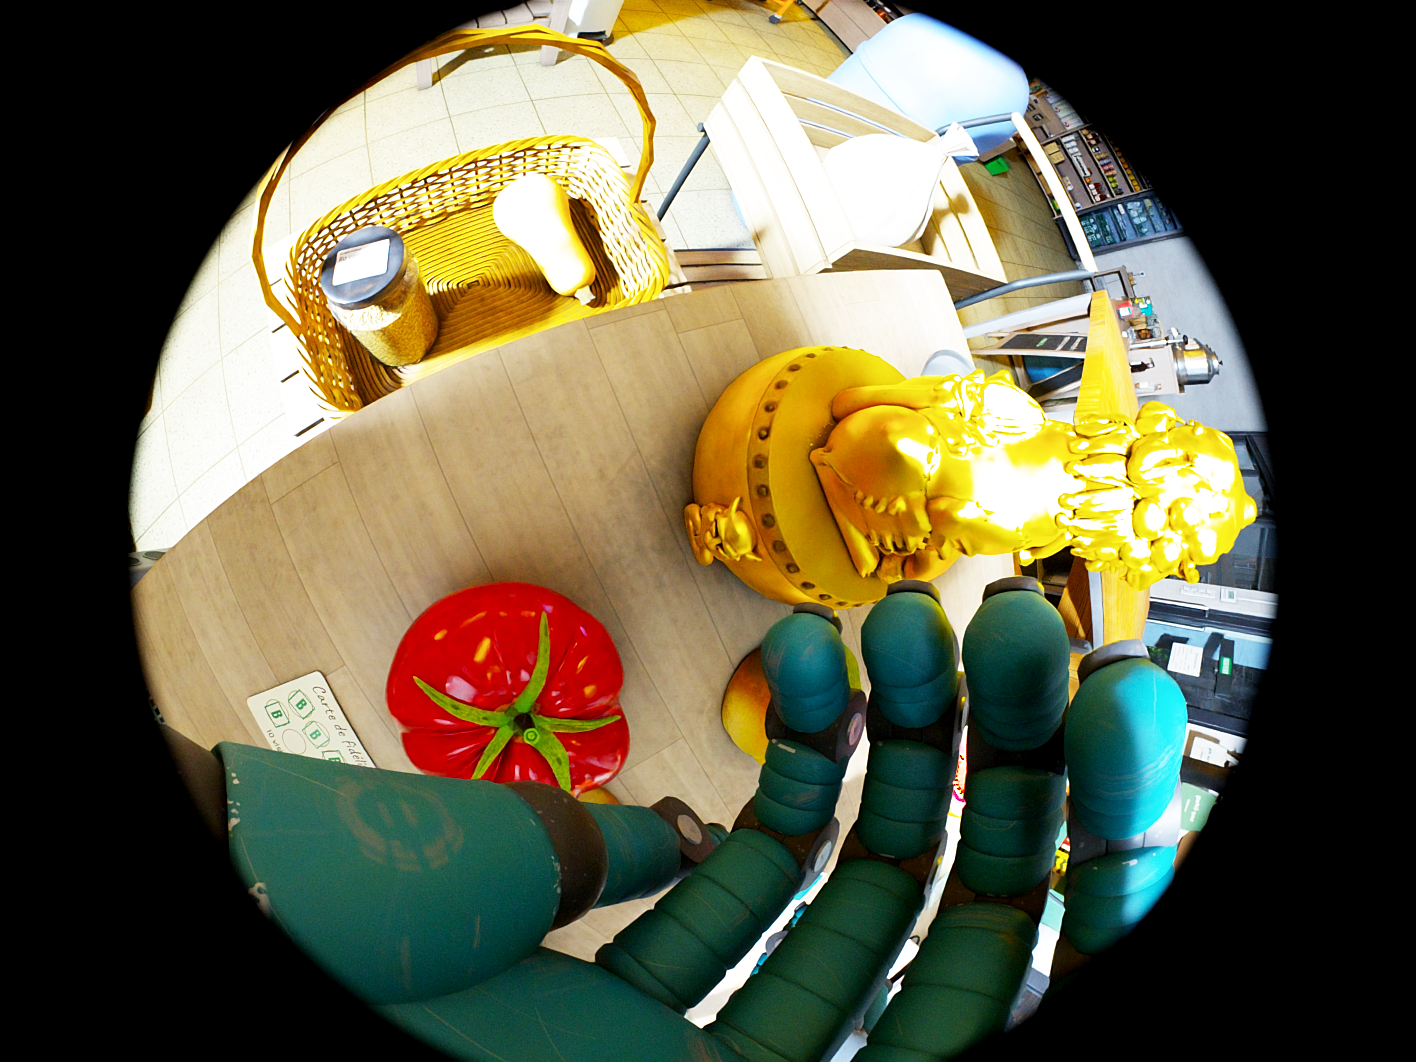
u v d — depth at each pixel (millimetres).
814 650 56
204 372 510
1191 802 557
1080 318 1608
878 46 422
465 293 388
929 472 104
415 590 145
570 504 171
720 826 87
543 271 396
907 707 51
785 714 62
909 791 50
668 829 62
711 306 190
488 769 107
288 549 118
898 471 108
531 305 422
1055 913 600
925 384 120
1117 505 61
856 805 274
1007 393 85
